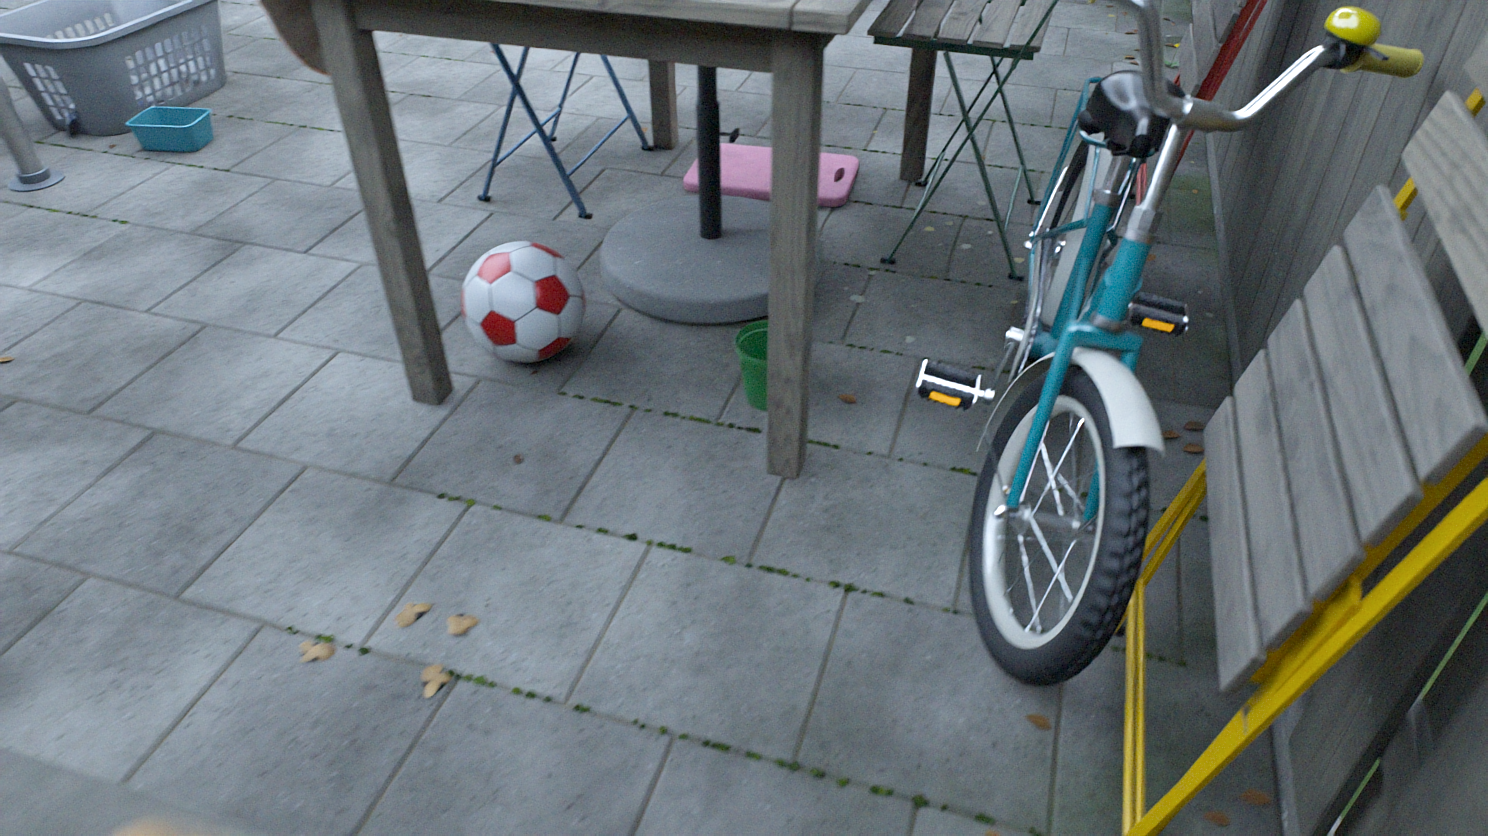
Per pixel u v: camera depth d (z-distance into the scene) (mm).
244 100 2914
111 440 1698
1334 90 1522
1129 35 3368
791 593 1429
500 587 1438
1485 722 765
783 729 1253
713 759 1219
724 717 1267
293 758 1222
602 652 1347
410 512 1560
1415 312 785
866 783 1196
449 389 1793
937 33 2268
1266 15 2174
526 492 1595
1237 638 873
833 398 1788
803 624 1385
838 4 1137
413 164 2568
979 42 1855
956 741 1239
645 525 1537
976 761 1217
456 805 1172
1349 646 767
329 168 2548
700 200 2042
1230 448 1048
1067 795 1182
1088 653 1115
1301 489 860
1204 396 1791
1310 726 1122
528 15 1299
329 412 1758
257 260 2180
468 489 1601
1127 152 1353
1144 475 1084
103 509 1566
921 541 1510
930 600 1419
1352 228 957
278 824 1155
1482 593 831
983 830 1147
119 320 1991
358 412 1758
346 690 1299
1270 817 1160
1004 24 1927
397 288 1631
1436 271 1016
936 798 1179
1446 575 872
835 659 1337
